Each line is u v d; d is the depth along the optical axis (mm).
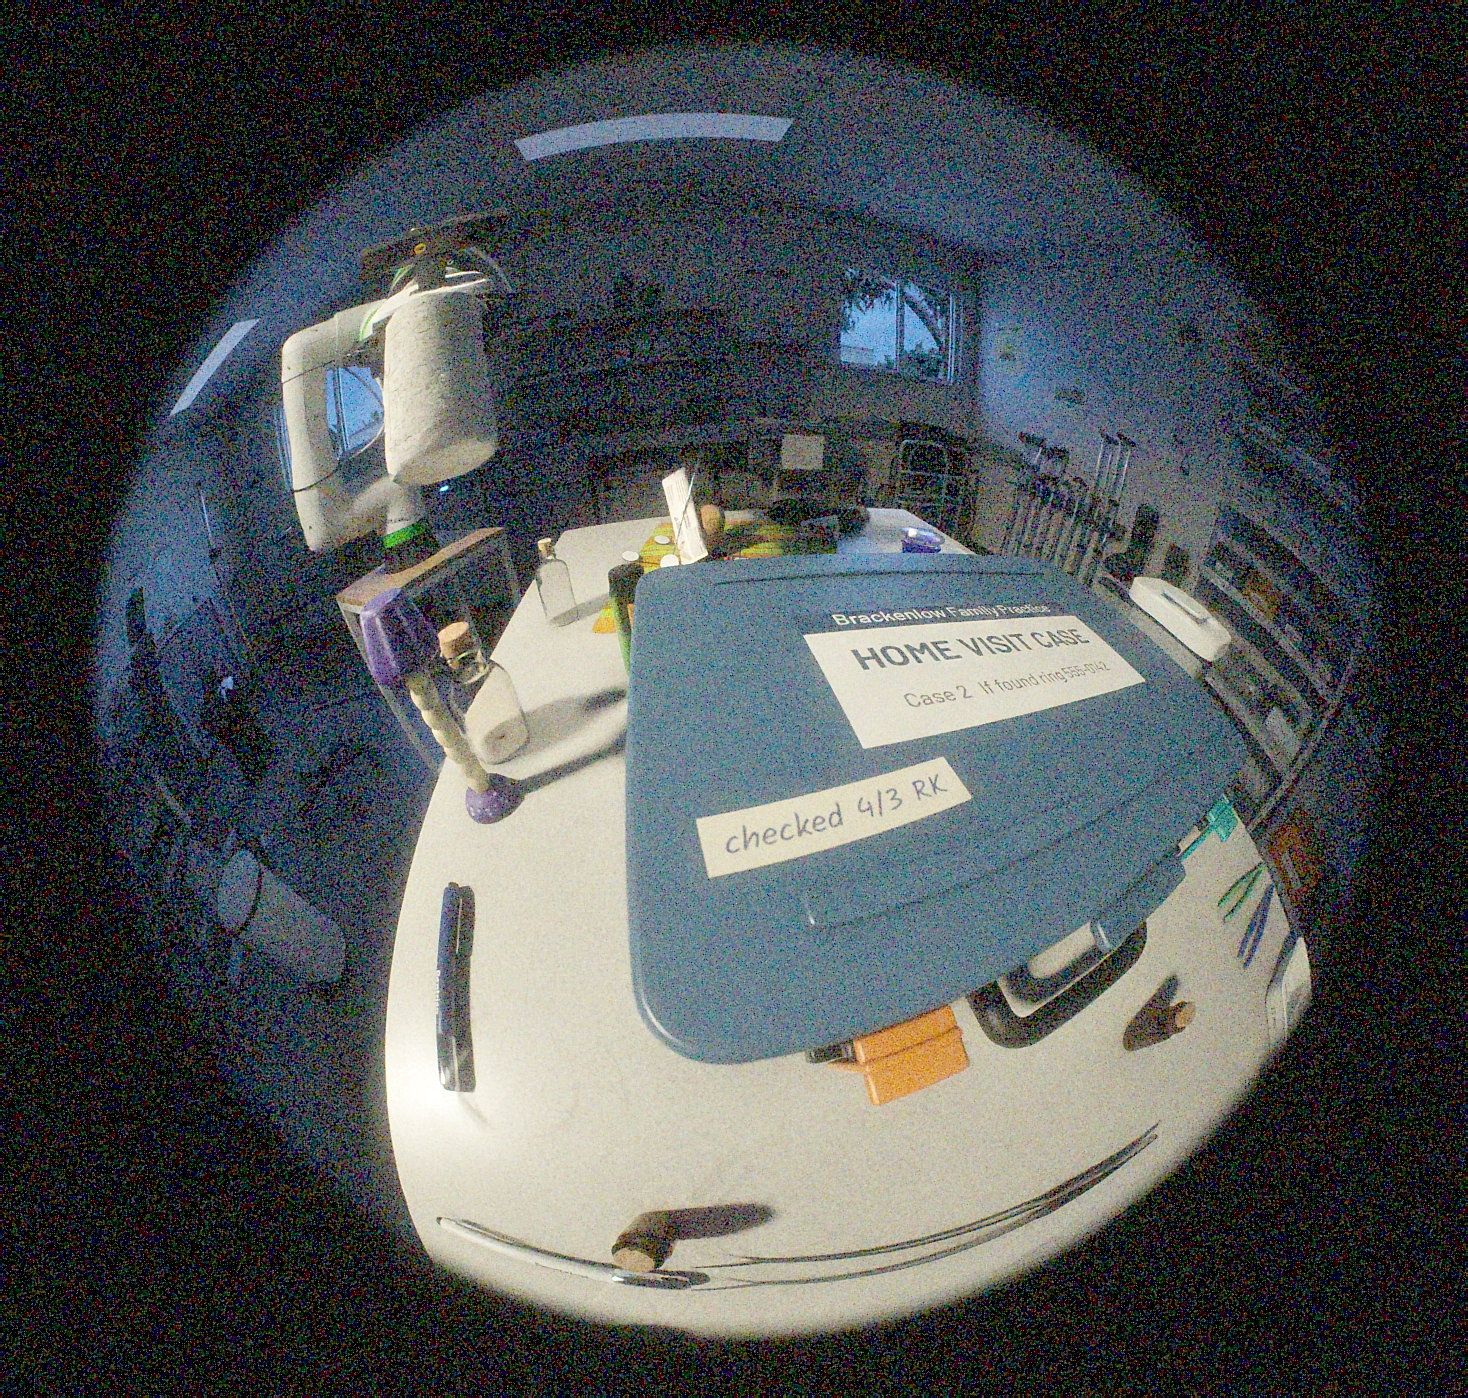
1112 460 1377
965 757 129
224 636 1285
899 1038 77
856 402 2345
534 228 1130
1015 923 82
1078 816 102
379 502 584
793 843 108
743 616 204
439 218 590
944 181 650
